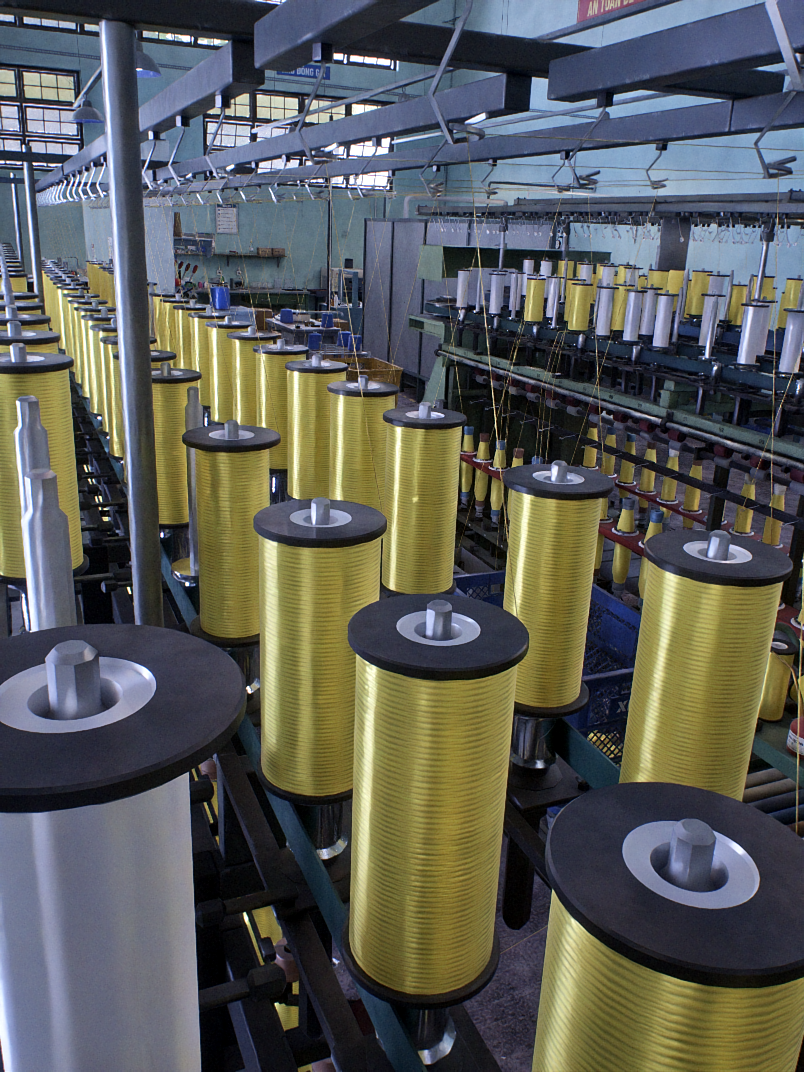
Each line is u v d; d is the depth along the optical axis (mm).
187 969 240
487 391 4747
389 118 887
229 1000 435
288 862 629
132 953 219
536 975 2352
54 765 190
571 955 253
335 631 541
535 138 1048
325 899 549
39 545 364
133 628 254
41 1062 225
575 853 262
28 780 184
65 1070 224
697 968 223
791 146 9091
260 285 15352
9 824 204
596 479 669
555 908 263
